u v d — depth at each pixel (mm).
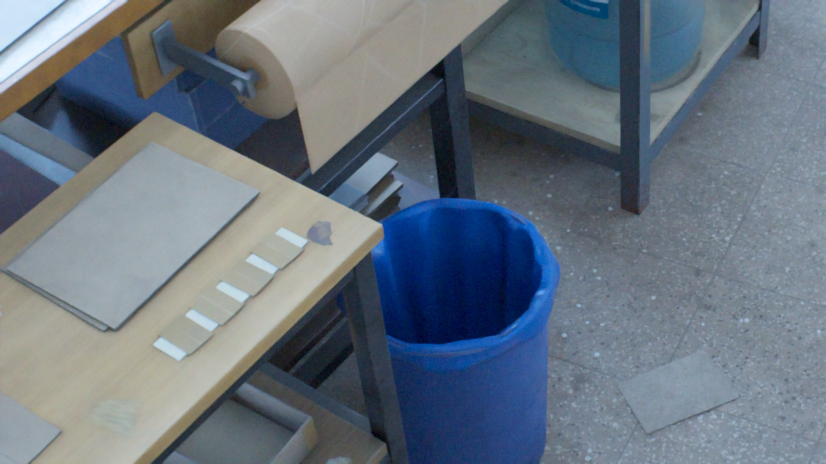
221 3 1648
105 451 1222
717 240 2451
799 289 2368
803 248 2432
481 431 1969
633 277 2397
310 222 1413
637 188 2457
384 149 2633
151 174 1459
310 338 2164
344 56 1589
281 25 1536
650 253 2434
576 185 2554
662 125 2471
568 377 2253
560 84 2542
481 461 2019
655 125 2461
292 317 1336
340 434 1610
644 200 2493
